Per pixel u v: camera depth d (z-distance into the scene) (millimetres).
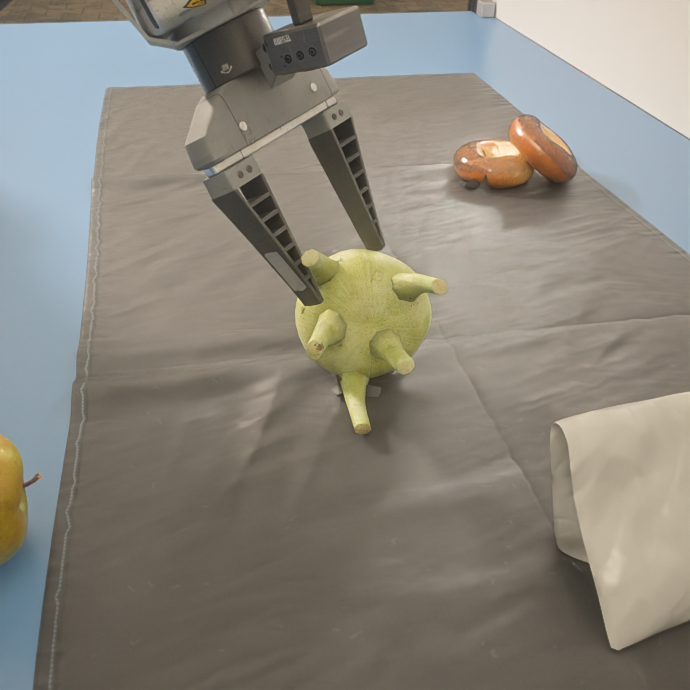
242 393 576
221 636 410
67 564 446
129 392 565
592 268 740
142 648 403
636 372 606
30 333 636
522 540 467
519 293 700
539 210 843
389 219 818
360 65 1287
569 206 852
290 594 432
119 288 695
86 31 1436
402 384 583
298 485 501
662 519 412
